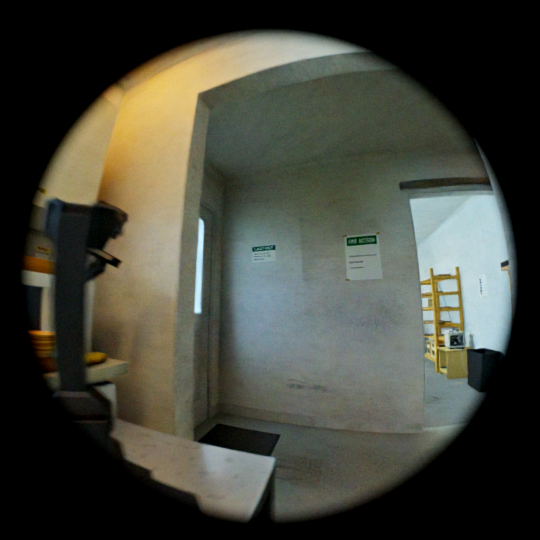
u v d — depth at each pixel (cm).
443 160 179.0
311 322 198.7
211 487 31.3
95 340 91.9
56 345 23.7
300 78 86.8
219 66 92.8
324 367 189.6
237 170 229.0
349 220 200.5
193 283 88.3
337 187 208.5
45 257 83.0
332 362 188.1
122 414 81.3
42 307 51.1
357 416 174.7
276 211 225.6
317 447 152.1
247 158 209.7
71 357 24.7
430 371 321.3
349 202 202.8
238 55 90.2
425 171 183.5
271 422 193.2
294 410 192.1
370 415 171.6
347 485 108.9
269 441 161.0
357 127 166.9
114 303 90.3
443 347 305.8
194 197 91.2
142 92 111.5
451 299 350.4
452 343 287.8
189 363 83.0
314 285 202.5
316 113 155.2
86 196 77.6
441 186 176.4
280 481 116.7
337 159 208.4
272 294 214.4
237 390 212.0
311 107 149.8
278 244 219.8
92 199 80.2
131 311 86.2
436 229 388.3
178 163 89.5
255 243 228.2
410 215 183.7
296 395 193.6
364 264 191.0
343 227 201.4
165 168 91.8
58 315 23.8
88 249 26.0
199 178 95.0
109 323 89.9
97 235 27.0
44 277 52.3
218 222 236.5
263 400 202.4
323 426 181.0
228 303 228.4
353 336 185.7
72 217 23.8
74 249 24.3
